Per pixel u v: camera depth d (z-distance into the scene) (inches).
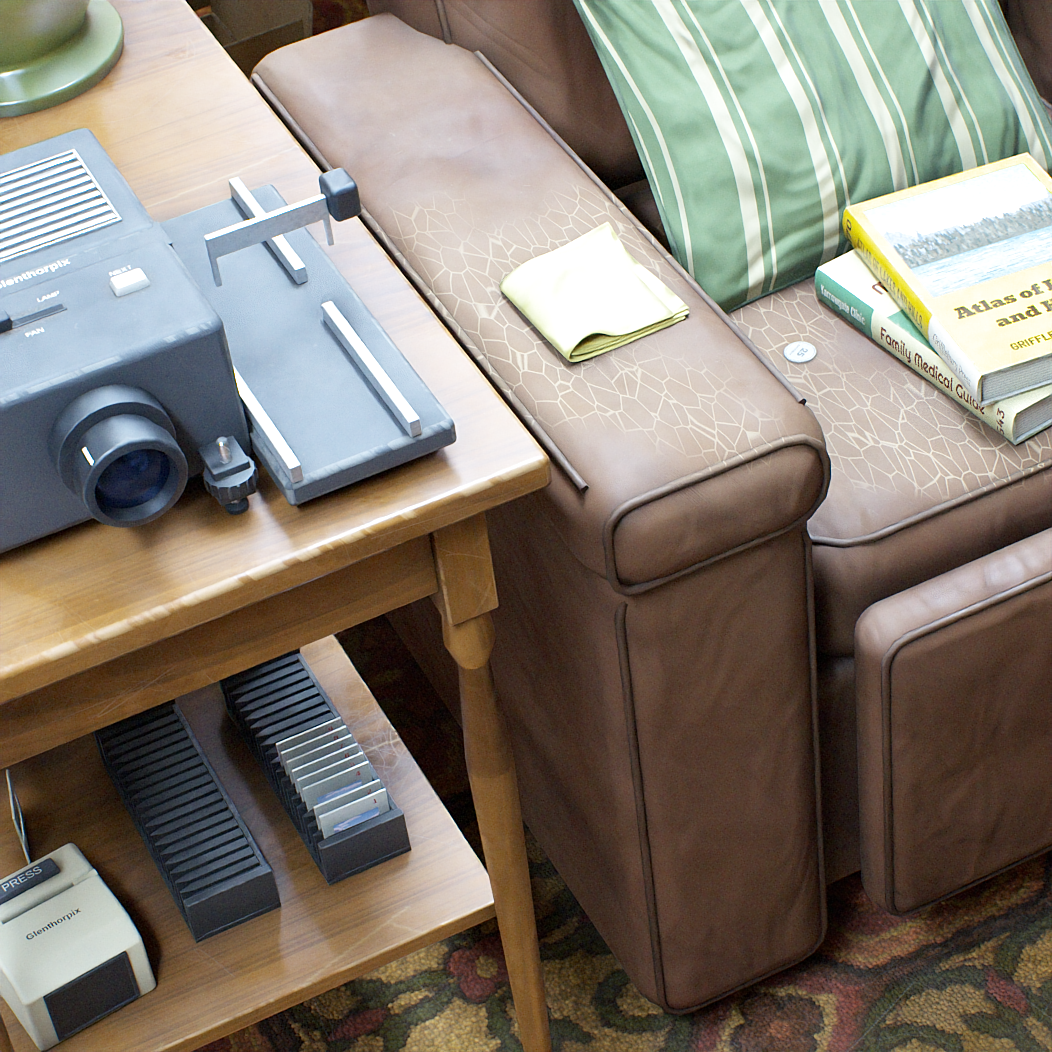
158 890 75.96
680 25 79.51
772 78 79.73
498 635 80.76
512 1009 85.40
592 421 68.40
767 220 80.40
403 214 75.81
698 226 80.17
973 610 73.48
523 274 71.98
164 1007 72.91
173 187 70.81
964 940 85.66
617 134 84.87
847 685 77.29
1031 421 75.58
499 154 77.31
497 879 72.30
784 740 75.48
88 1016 72.29
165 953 74.27
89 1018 72.36
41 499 59.60
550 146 77.71
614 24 79.87
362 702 80.55
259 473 62.11
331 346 63.38
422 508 60.79
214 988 73.22
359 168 77.71
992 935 85.69
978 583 73.96
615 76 80.47
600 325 70.24
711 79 79.64
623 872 77.90
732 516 67.86
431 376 64.07
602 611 70.24
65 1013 71.70
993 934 85.72
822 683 76.99
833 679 77.09
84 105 74.09
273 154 71.48
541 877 89.22
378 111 79.51
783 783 76.63
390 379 61.54
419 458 61.95
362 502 61.03
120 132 72.94
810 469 68.40
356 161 77.96
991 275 77.39
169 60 75.34
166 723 78.84
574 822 80.88
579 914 87.93
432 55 81.43
